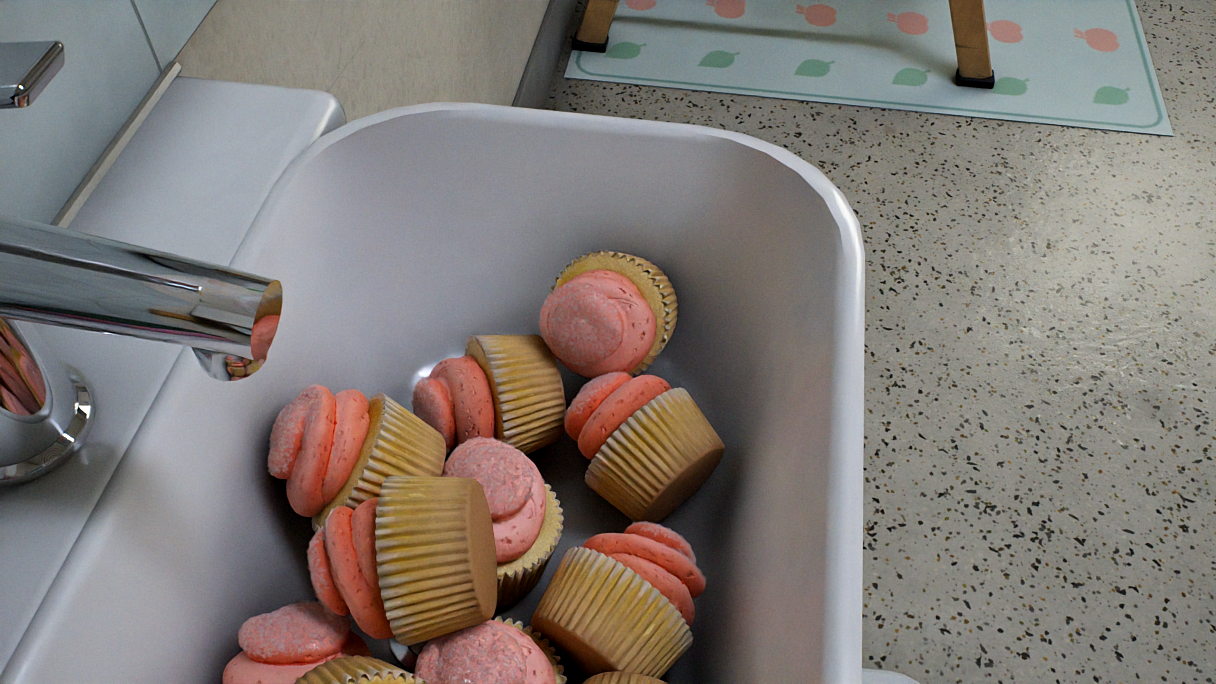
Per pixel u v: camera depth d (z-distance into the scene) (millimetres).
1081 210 1322
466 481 389
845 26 1585
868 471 1071
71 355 400
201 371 402
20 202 423
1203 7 1618
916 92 1478
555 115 496
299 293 465
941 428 1105
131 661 359
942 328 1196
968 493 1053
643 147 493
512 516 430
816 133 1423
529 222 525
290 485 428
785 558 384
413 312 537
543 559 440
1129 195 1340
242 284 293
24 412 348
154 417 382
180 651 381
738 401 510
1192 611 970
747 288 504
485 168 512
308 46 695
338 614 390
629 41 1562
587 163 502
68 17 438
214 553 401
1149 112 1447
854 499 359
